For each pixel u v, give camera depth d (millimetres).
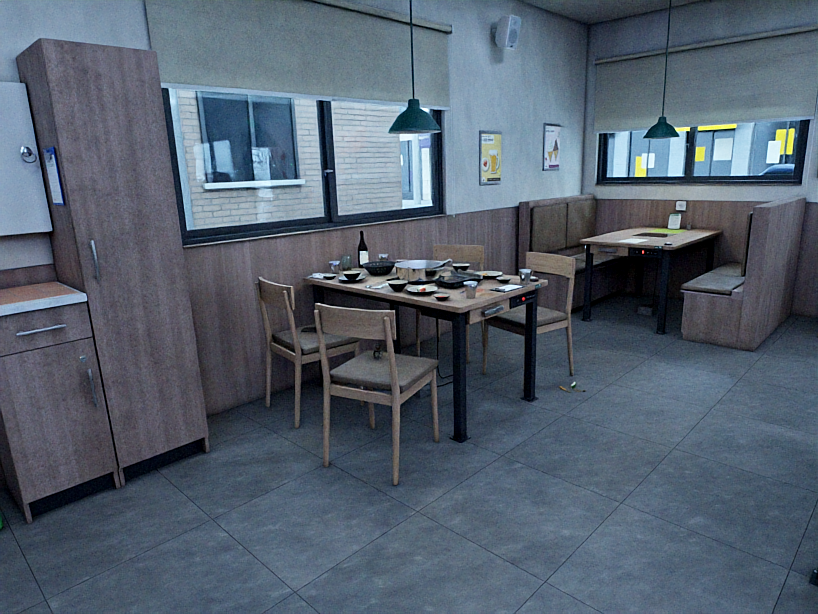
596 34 5582
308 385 3630
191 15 2783
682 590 1778
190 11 2777
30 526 2221
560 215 5386
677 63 5104
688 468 2491
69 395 2260
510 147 4963
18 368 2114
